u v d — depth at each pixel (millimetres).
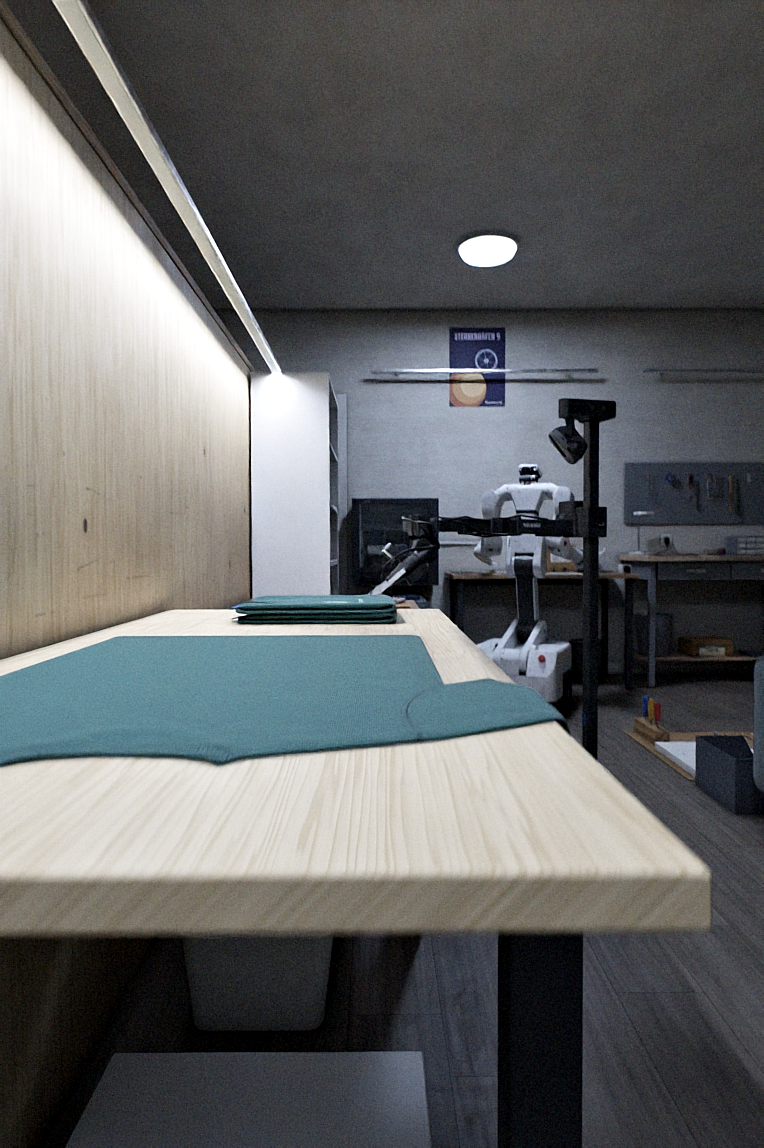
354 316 5389
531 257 4440
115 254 1491
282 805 432
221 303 5255
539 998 384
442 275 4729
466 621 5453
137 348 1627
